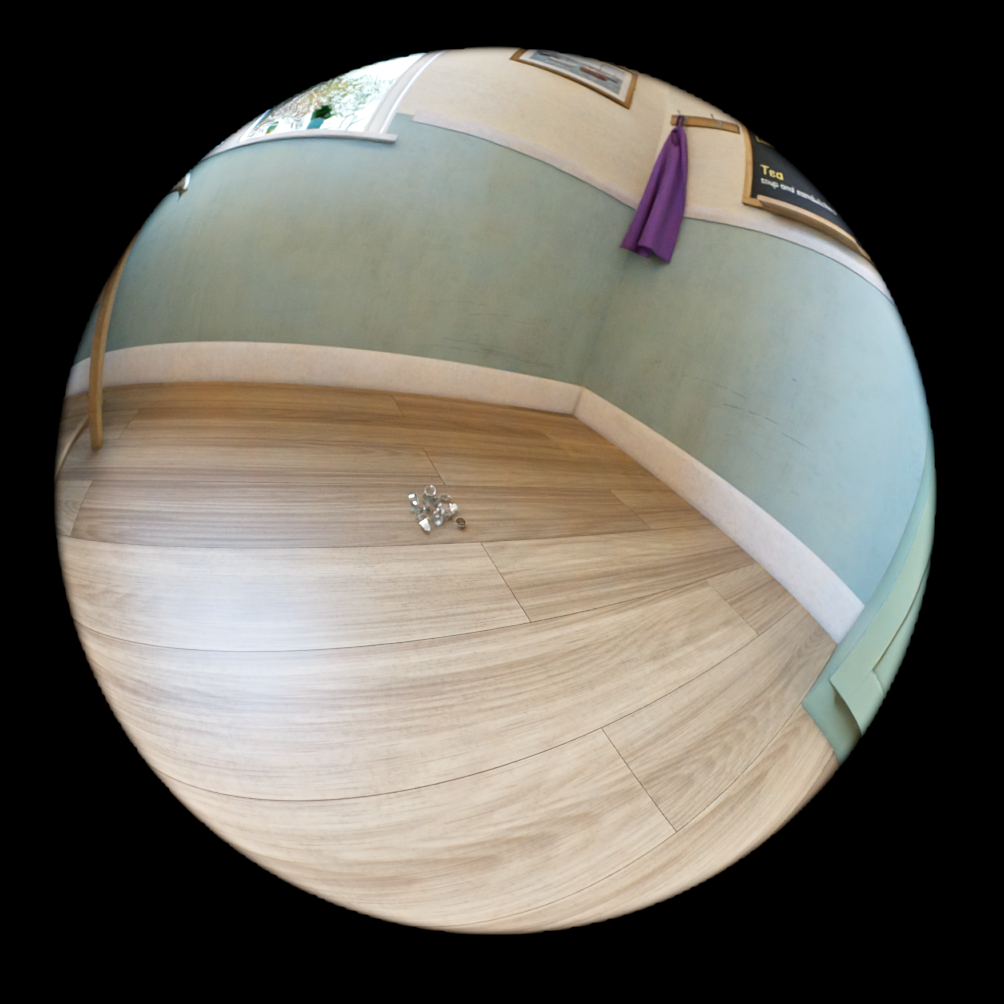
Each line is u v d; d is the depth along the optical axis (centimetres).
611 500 96.7
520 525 74.8
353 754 30.1
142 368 78.7
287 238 84.4
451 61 57.5
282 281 91.2
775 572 85.1
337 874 17.0
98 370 41.4
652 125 95.6
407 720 35.5
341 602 46.6
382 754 31.1
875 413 57.8
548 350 141.3
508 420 128.8
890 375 50.2
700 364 108.2
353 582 50.3
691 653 54.6
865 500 62.3
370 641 43.0
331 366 110.9
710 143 80.0
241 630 37.2
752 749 37.7
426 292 112.1
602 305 139.4
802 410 79.1
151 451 57.5
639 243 108.8
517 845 25.2
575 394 155.5
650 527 89.7
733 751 37.6
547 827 27.5
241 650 35.0
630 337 133.4
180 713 24.3
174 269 69.6
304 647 38.9
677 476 116.0
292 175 72.4
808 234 62.0
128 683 22.0
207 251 73.3
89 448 47.8
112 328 63.6
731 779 33.2
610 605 60.9
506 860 23.4
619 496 100.3
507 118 83.9
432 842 23.9
